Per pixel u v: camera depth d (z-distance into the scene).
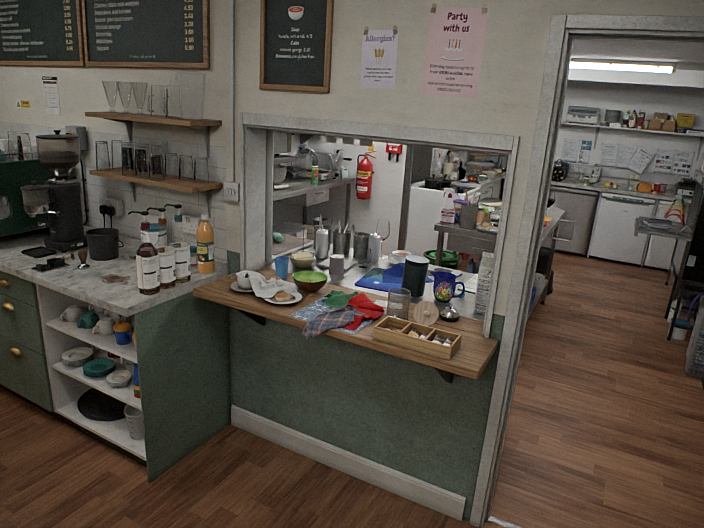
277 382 2.627
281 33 2.117
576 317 4.634
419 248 5.653
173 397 2.420
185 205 2.629
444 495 2.293
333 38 2.024
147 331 2.199
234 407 2.817
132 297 2.182
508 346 1.980
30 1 2.811
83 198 3.016
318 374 2.485
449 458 2.249
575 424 3.043
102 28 2.592
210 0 2.253
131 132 2.686
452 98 1.864
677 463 2.732
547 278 4.813
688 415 3.188
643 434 2.975
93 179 2.930
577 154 6.805
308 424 2.598
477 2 1.742
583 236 6.465
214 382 2.671
